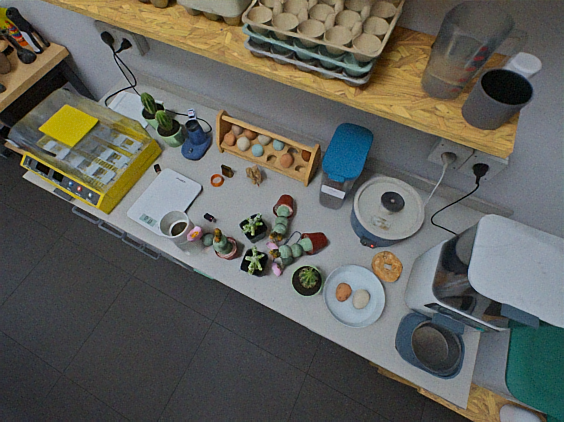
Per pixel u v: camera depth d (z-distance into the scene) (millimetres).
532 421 865
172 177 986
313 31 493
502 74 449
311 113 928
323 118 922
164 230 765
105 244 1836
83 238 1856
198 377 1510
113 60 1205
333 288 820
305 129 1010
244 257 813
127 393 1486
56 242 1848
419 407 1436
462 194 901
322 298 824
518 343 709
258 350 1559
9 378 1525
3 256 1815
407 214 818
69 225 1897
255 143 1006
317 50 499
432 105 496
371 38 466
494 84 465
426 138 801
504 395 882
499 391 801
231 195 972
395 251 878
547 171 716
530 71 439
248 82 941
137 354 1562
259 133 975
